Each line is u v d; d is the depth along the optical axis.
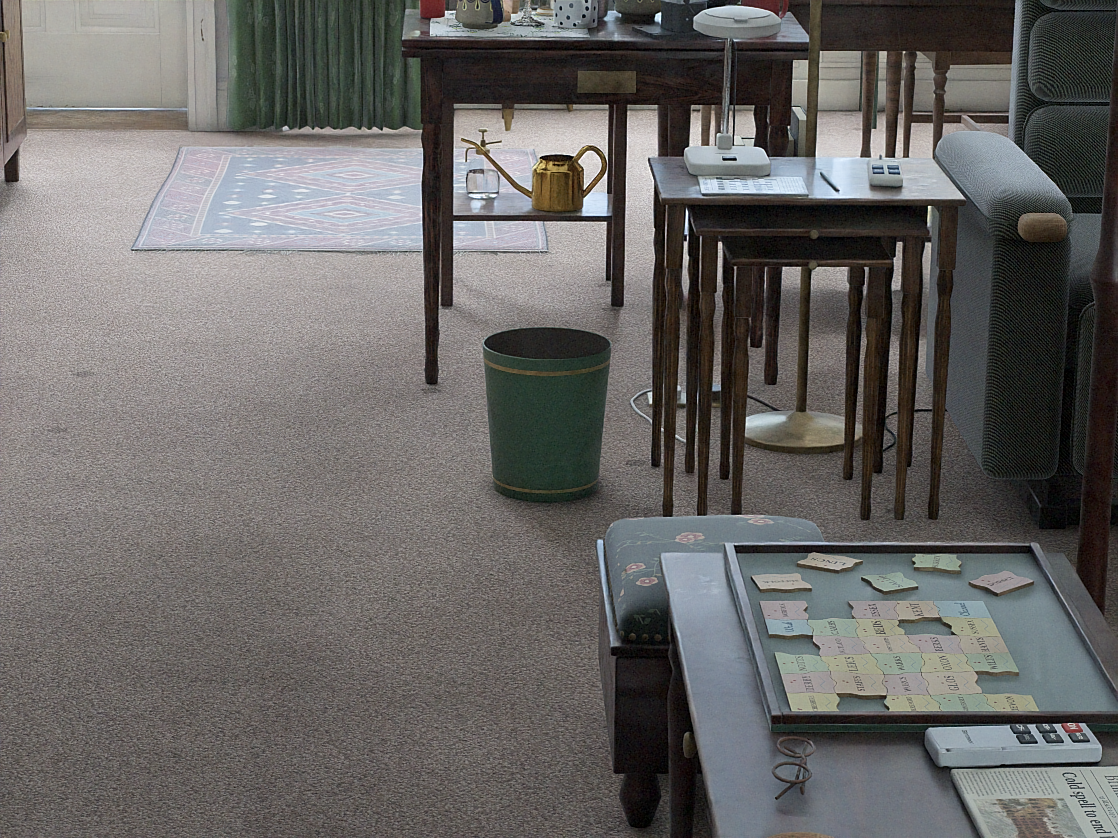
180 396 6.031
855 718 3.119
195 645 4.635
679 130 6.669
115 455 5.624
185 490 5.415
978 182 5.214
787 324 6.670
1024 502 5.382
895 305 6.857
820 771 3.019
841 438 5.728
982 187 5.173
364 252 7.315
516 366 5.284
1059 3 5.503
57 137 8.762
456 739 4.274
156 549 5.087
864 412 5.234
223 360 6.310
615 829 3.973
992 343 5.118
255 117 8.860
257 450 5.667
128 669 4.530
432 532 5.195
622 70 5.962
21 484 5.439
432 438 5.759
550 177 6.768
